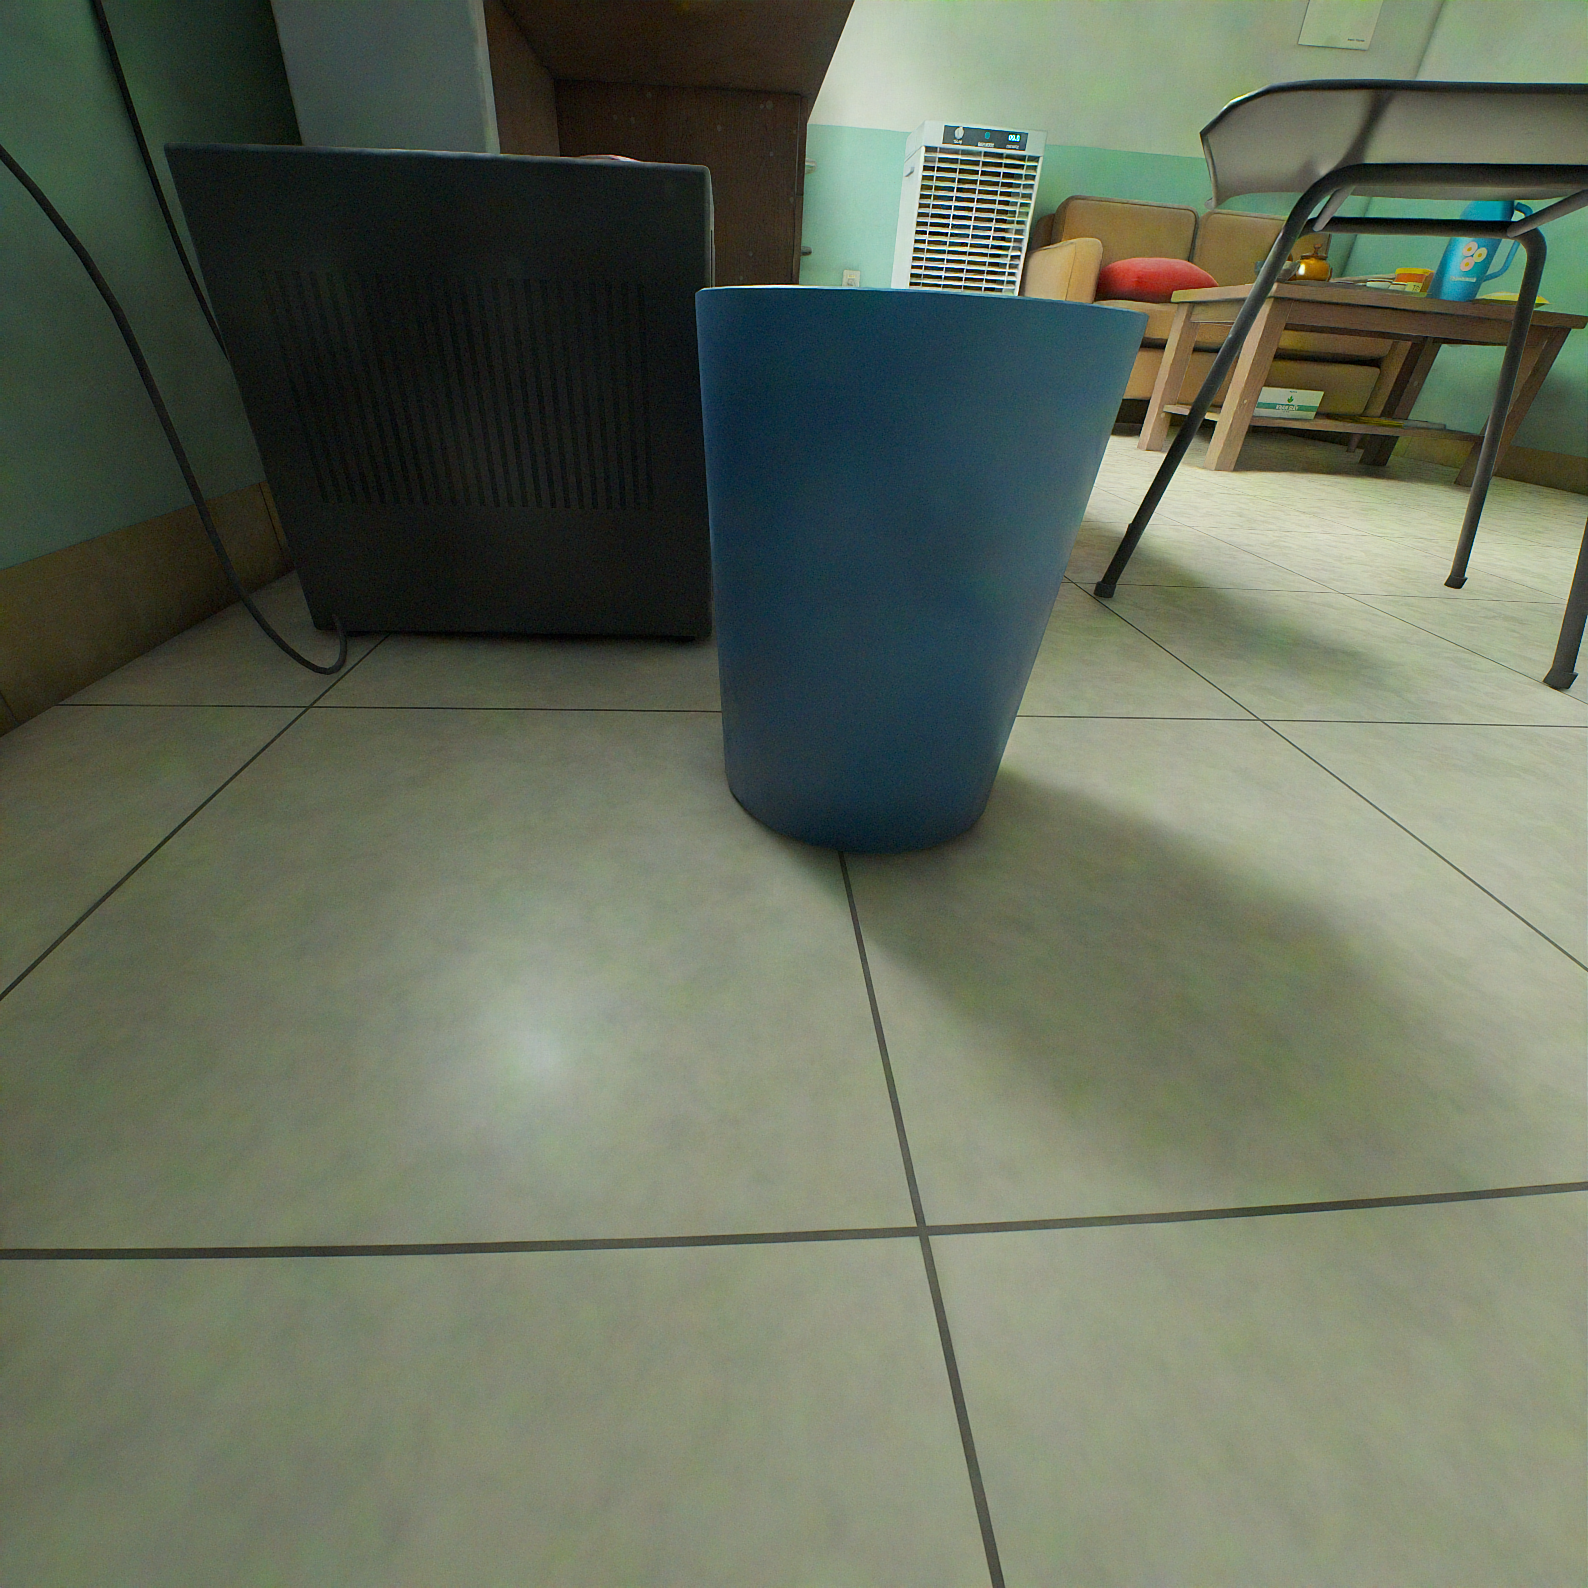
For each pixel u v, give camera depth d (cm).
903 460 28.2
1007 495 29.5
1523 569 116.0
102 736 49.2
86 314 54.7
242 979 31.9
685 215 48.9
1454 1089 29.8
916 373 26.3
